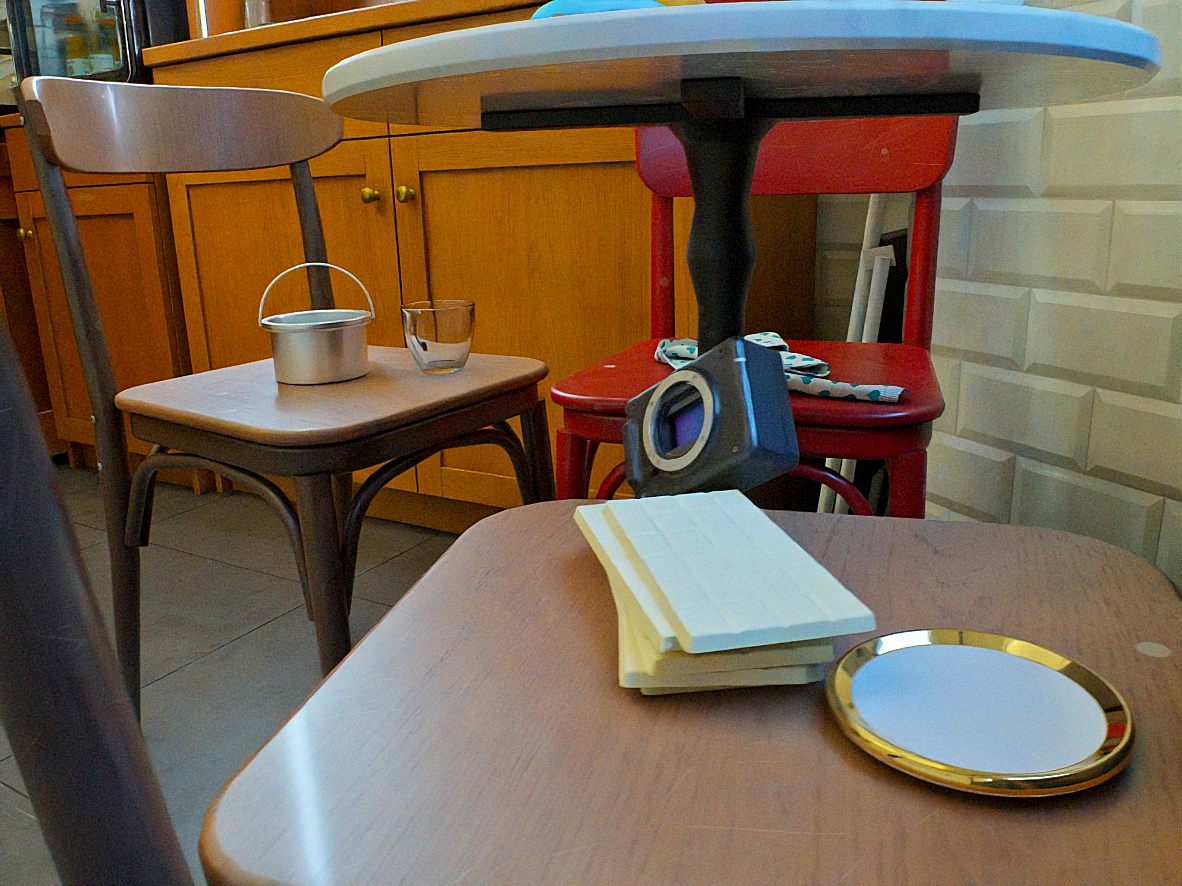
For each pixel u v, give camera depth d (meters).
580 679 0.387
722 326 0.745
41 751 0.227
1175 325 0.945
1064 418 1.084
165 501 2.096
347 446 0.842
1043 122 1.053
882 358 1.049
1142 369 0.985
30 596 0.215
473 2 1.455
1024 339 1.123
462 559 0.517
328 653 0.862
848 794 0.307
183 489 2.180
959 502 1.252
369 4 2.098
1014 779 0.293
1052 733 0.322
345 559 0.878
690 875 0.274
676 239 1.410
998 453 1.183
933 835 0.286
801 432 0.847
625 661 0.375
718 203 0.718
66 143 0.987
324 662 0.865
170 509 2.041
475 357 1.134
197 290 1.979
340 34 1.615
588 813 0.303
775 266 1.558
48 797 0.232
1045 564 0.483
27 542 0.213
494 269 1.590
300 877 0.277
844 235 1.720
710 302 0.742
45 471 0.218
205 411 0.896
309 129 1.215
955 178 1.177
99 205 2.028
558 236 1.511
